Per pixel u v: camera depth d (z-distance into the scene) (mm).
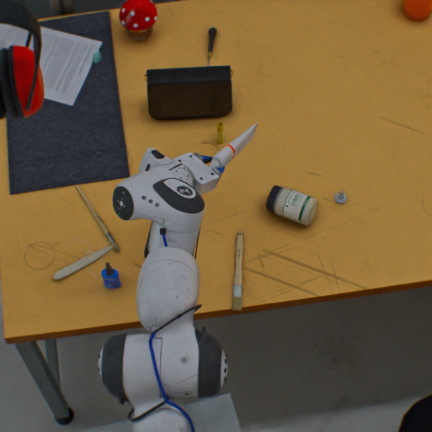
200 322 3029
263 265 2284
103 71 2533
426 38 2585
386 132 2449
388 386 2929
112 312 2232
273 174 2394
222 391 2927
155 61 2551
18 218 2343
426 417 2378
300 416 2890
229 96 2390
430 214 2342
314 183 2382
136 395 1658
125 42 2580
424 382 2933
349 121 2464
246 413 2895
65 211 2351
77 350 2988
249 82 2519
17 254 2299
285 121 2464
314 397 2916
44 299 2247
